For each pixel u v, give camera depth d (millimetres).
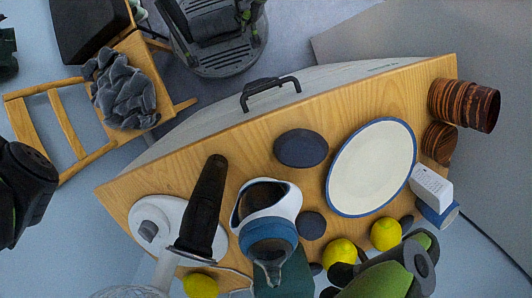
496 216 175
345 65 499
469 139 252
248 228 174
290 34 972
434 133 232
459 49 206
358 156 254
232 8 607
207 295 303
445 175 314
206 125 377
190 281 310
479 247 200
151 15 840
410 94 227
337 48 741
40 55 352
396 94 226
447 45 232
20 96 252
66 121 445
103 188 250
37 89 318
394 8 327
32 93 301
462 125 175
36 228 251
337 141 248
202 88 1060
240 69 811
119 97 537
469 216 266
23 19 222
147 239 219
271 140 240
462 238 254
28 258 181
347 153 242
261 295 223
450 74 215
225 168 222
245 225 183
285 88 444
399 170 270
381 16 390
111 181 250
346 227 326
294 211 211
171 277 210
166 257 231
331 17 934
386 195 286
